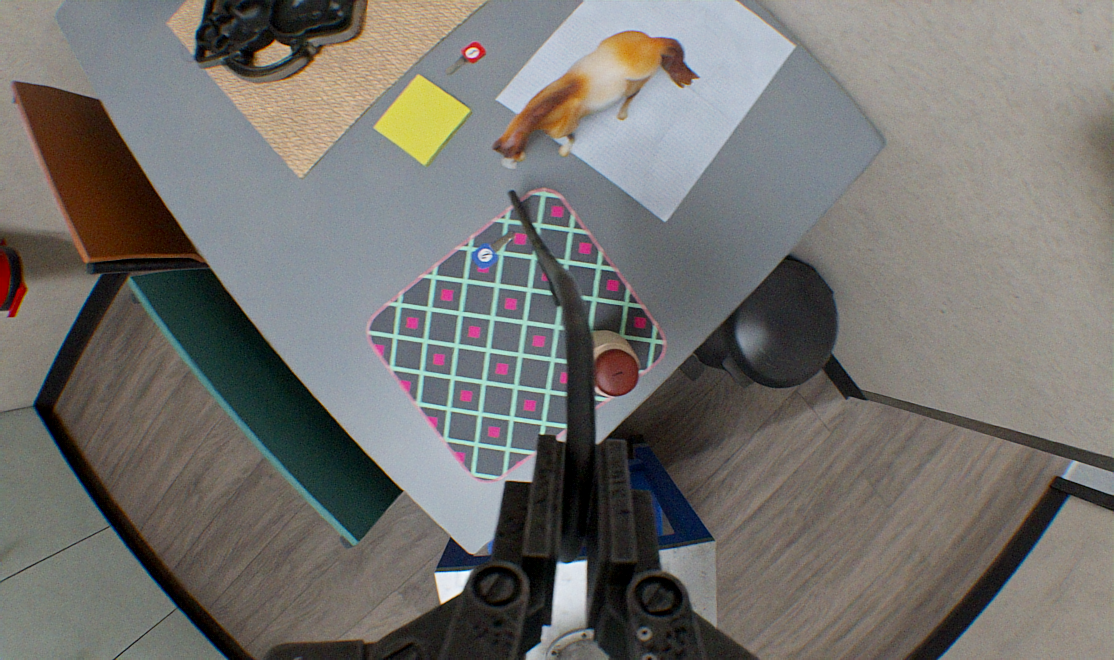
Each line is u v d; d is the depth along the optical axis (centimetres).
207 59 45.4
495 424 50.4
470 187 49.7
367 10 48.1
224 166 49.1
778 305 85.9
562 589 64.8
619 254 50.2
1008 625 108.0
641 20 48.9
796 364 87.2
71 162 48.2
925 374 81.1
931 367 77.5
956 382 72.7
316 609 127.7
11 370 96.2
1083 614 86.9
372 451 50.9
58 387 121.4
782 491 127.3
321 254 49.8
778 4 47.3
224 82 48.3
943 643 124.1
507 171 49.7
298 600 127.5
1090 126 25.4
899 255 64.6
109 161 55.8
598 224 50.0
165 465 125.1
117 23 47.6
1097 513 104.2
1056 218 34.8
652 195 49.9
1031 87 28.5
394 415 50.7
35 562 83.3
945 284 59.1
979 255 49.1
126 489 125.4
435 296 49.8
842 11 40.8
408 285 49.7
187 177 49.1
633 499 11.3
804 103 49.6
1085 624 84.2
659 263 50.3
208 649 114.9
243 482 125.6
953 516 128.9
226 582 127.1
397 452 50.9
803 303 86.0
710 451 126.5
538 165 49.7
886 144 50.8
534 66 49.1
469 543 51.5
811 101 49.6
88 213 47.4
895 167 52.3
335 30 45.6
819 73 49.4
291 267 49.8
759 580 128.6
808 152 49.9
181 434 124.7
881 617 130.2
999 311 51.8
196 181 49.1
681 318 50.6
